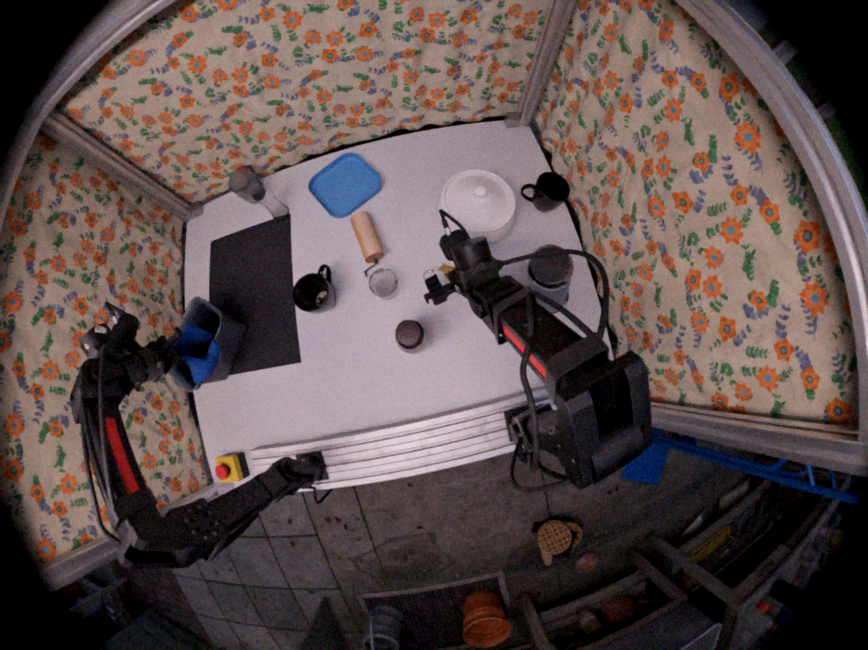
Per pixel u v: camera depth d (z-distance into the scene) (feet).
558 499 4.446
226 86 1.350
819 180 0.343
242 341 2.206
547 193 2.271
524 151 2.396
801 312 0.619
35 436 0.642
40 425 0.697
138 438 1.456
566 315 0.923
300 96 1.704
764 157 0.594
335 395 2.175
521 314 1.097
